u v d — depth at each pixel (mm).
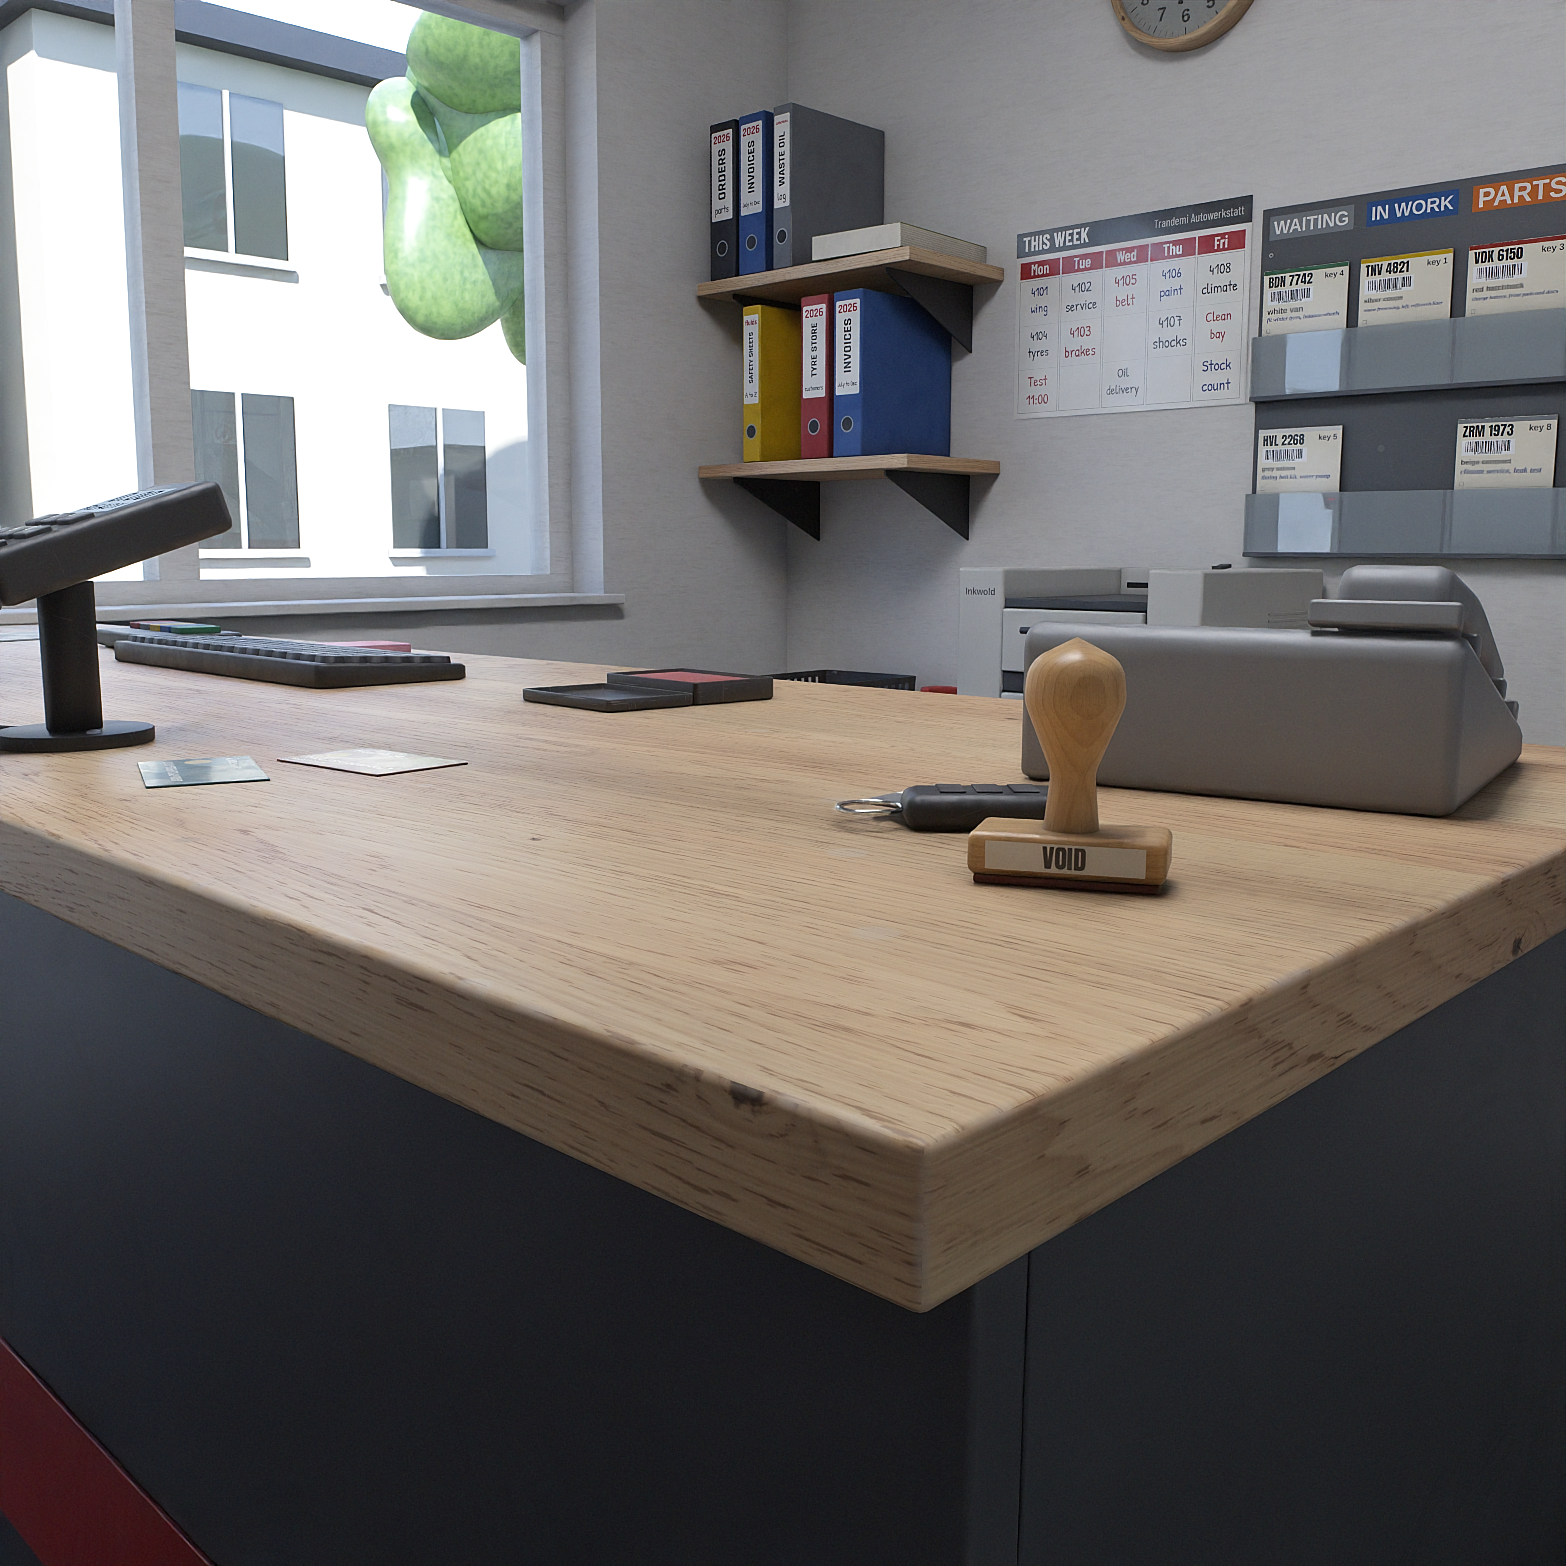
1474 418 2319
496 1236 416
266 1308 531
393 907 434
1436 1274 504
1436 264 2322
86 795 634
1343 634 597
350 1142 471
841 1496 329
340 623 2609
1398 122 2352
